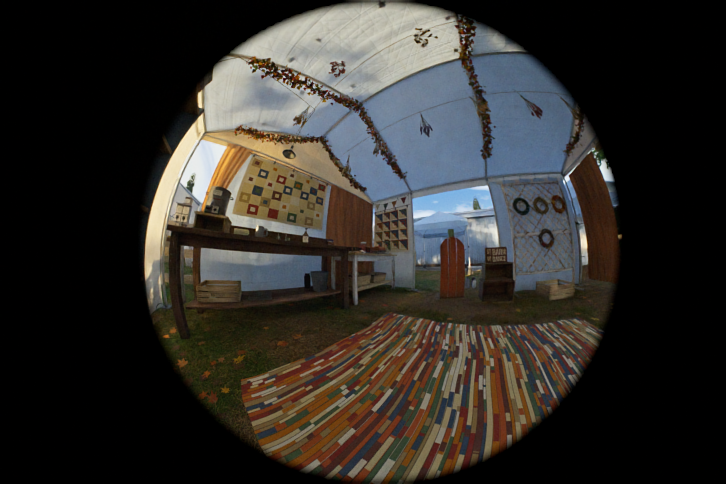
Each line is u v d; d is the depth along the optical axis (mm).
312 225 1811
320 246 1223
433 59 465
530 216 1240
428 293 2093
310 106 1000
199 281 446
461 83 652
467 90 703
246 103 428
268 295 922
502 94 498
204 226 510
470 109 915
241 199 932
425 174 2175
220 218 572
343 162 2340
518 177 1342
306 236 1370
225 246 519
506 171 1424
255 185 1064
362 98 1143
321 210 1957
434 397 288
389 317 1244
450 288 1736
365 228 2895
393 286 2506
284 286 1419
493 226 5846
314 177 1816
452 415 170
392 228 2794
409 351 673
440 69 581
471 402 198
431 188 2416
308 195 1745
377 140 1552
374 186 2778
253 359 339
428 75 704
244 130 714
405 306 1551
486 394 203
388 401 299
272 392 210
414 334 886
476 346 570
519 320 633
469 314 1076
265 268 1234
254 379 224
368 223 3021
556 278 829
